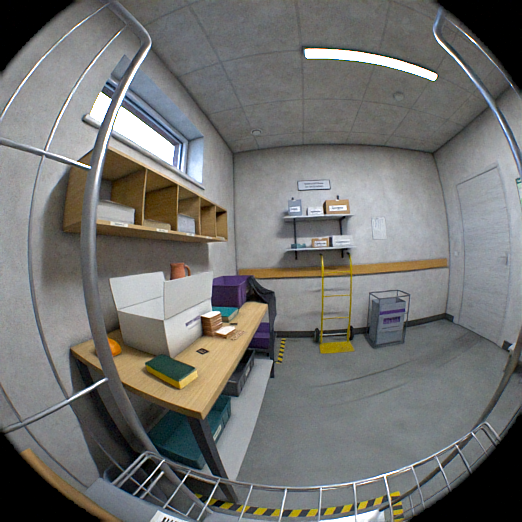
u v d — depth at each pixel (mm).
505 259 746
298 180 2387
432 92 787
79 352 411
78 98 371
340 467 466
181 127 1438
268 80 1196
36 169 304
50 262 407
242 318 924
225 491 296
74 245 520
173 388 362
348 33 556
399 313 1733
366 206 2197
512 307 542
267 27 621
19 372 160
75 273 519
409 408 722
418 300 2012
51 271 409
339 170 2265
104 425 412
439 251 1928
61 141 380
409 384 975
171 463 149
